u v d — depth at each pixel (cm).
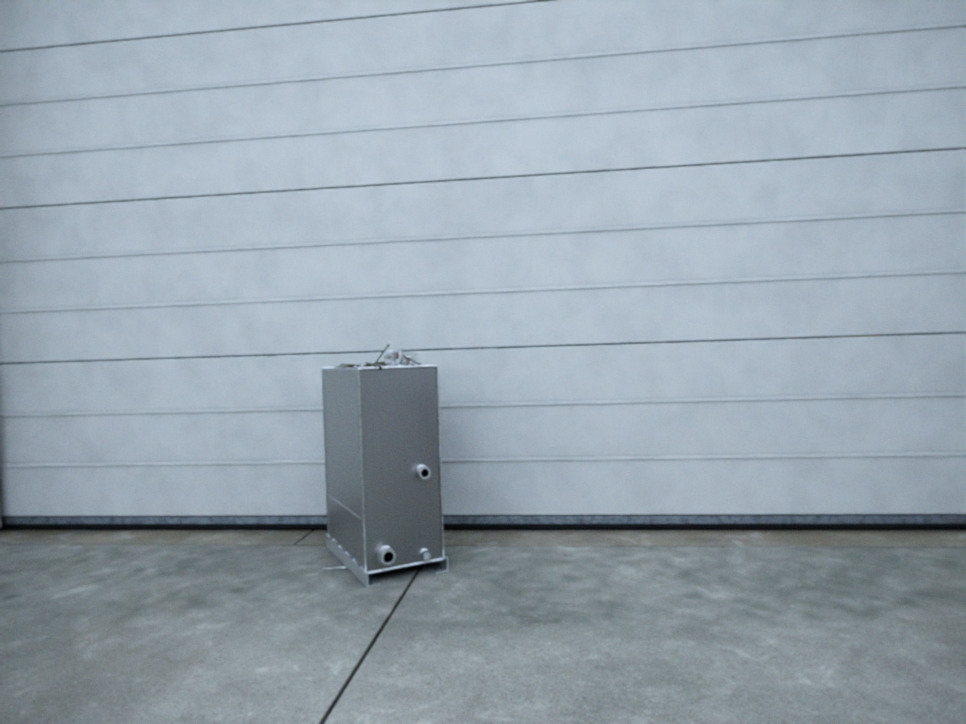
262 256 217.2
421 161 210.3
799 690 107.8
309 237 215.2
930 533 193.0
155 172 220.9
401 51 210.1
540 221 206.4
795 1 196.0
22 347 228.2
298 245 215.4
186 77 218.8
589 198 204.4
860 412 196.7
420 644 129.4
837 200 196.0
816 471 198.6
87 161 223.6
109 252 223.5
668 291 202.3
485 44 207.0
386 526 167.2
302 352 216.5
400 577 169.0
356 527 170.4
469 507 211.3
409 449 170.1
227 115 217.4
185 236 220.2
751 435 200.5
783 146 197.4
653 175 202.0
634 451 204.8
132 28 220.6
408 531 170.0
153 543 208.3
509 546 193.1
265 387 218.3
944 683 108.6
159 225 221.2
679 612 141.1
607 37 202.6
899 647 121.8
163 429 222.9
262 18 215.2
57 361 227.1
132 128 221.4
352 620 142.3
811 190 196.8
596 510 206.6
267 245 216.6
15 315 228.2
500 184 207.5
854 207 195.5
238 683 116.0
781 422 199.4
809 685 109.3
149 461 223.7
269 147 216.0
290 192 215.6
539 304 207.0
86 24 222.4
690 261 201.4
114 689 115.2
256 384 218.6
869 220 195.1
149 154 221.0
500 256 208.1
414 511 170.8
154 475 223.7
